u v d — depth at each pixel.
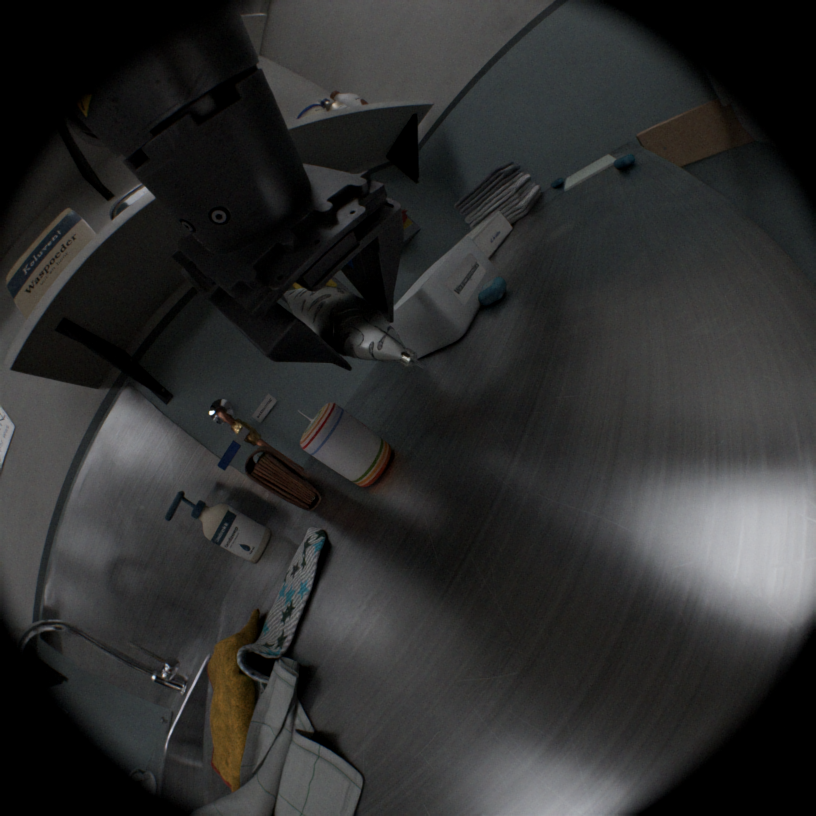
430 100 0.464
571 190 0.363
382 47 0.303
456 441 0.166
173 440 0.368
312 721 0.077
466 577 0.095
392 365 0.451
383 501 0.186
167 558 0.335
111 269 0.178
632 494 0.065
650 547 0.051
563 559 0.071
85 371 0.222
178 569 0.344
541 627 0.060
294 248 0.076
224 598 0.386
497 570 0.087
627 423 0.081
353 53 0.331
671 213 0.105
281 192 0.064
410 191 0.673
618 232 0.154
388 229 0.098
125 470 0.307
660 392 0.074
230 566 0.407
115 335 0.262
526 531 0.090
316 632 0.134
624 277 0.123
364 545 0.166
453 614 0.086
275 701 0.087
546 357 0.146
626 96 0.198
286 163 0.058
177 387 0.376
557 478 0.094
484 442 0.144
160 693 0.226
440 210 0.736
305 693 0.096
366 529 0.178
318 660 0.113
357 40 0.281
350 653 0.103
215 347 0.417
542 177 0.562
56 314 0.120
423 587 0.107
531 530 0.088
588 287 0.150
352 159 0.506
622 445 0.078
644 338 0.092
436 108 0.486
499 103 0.400
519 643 0.061
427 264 0.694
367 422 0.345
